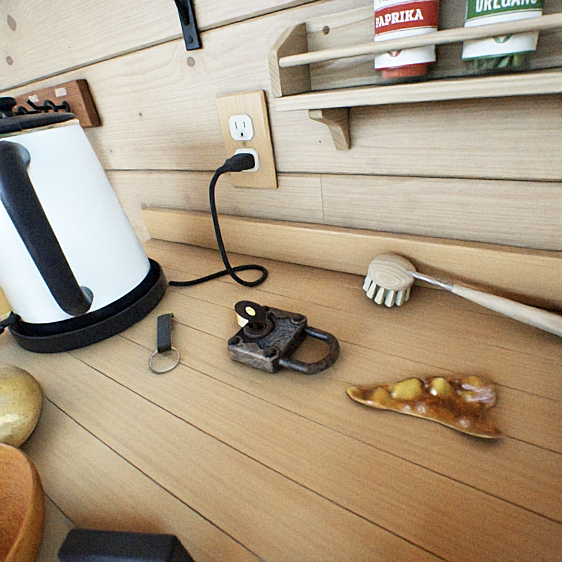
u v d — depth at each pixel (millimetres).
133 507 201
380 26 242
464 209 325
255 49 355
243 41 357
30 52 555
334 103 272
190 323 362
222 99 396
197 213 514
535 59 236
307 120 364
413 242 348
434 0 227
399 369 272
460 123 292
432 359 277
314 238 411
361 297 365
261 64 360
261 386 275
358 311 345
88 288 336
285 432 235
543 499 178
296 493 199
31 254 255
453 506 181
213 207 379
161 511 198
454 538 168
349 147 355
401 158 333
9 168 232
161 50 417
